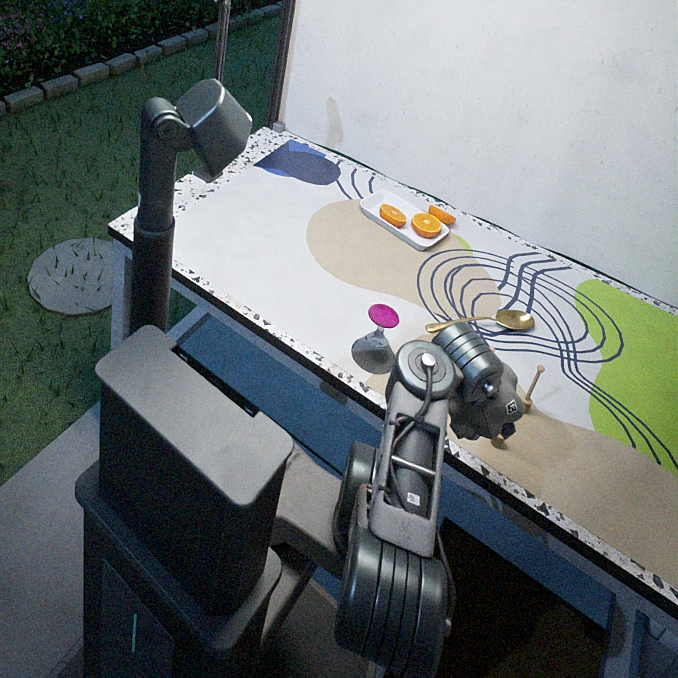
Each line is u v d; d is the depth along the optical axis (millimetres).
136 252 771
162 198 740
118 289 1518
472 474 1009
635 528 945
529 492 979
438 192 1686
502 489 982
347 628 565
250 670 744
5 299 2141
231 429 624
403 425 699
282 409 1899
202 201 1567
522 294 1383
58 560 1477
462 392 747
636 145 1364
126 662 783
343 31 1728
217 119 700
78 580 1445
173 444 604
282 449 611
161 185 732
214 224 1490
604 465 1033
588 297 1396
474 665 1370
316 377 1182
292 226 1514
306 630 1199
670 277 1386
